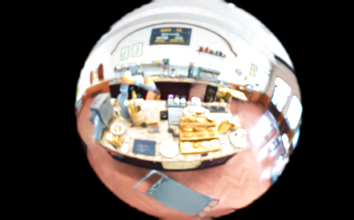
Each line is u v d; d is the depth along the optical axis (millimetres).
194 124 1232
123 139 1001
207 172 1586
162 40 2449
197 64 3295
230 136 1257
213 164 1557
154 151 997
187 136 1126
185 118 1255
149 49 2606
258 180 1020
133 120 1198
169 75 3321
